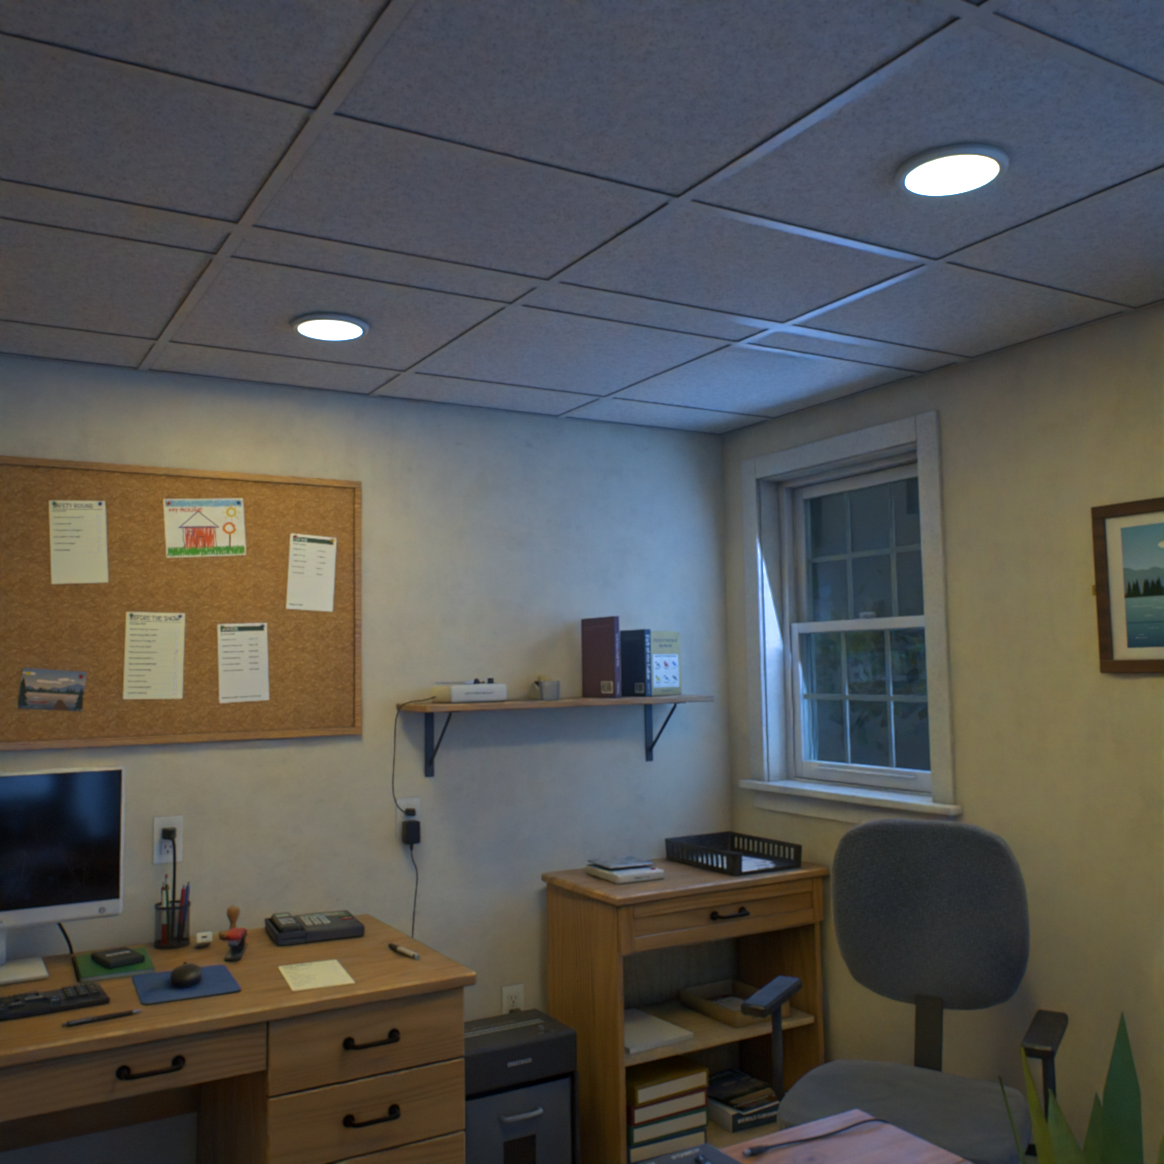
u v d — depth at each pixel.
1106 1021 2.499
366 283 2.220
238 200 1.826
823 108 1.548
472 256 2.093
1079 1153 1.683
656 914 2.941
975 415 2.861
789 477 3.543
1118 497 2.510
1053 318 2.535
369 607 3.098
